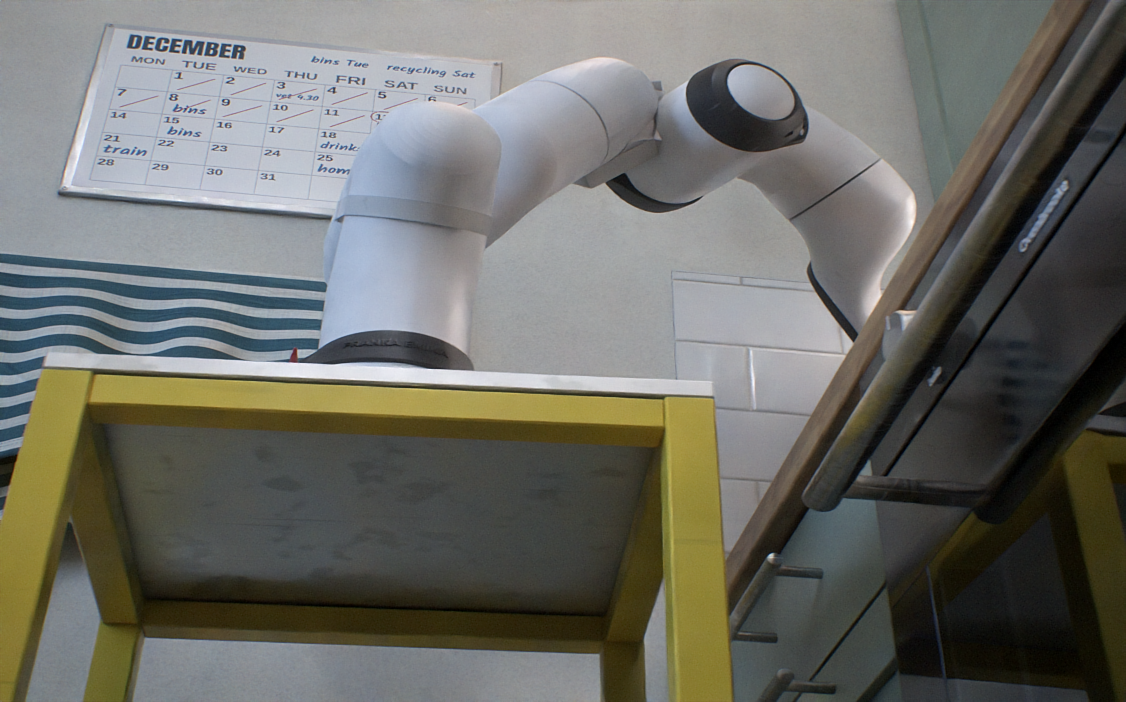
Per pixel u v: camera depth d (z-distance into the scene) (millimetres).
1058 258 909
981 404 989
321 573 1365
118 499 1253
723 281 1964
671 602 1041
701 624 1026
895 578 1093
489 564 1350
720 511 1082
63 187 1920
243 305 1754
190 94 2048
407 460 1215
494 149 1411
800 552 1394
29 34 2092
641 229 2014
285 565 1354
